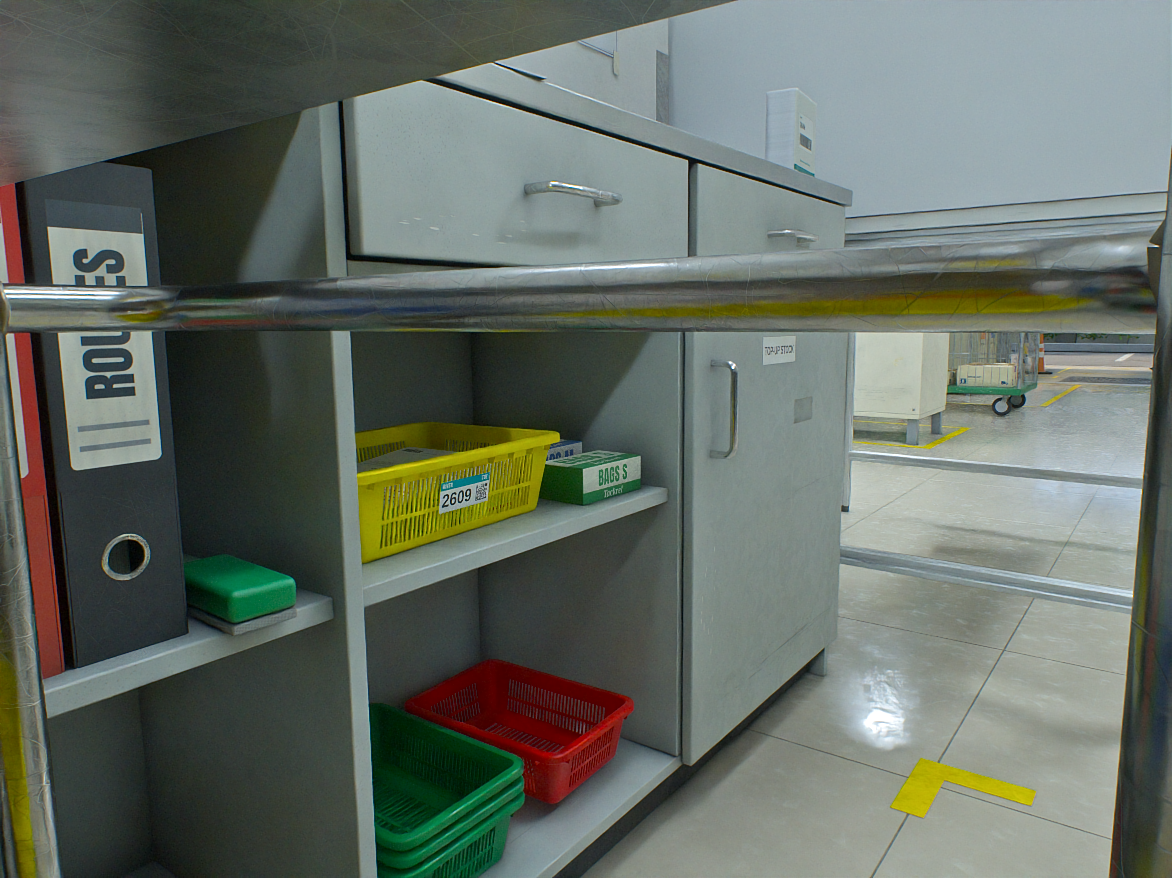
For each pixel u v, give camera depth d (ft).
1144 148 4.203
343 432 2.100
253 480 2.329
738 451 3.822
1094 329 0.590
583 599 3.891
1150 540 0.358
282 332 2.166
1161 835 0.357
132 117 0.761
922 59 4.789
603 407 3.691
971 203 4.721
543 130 2.566
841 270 0.682
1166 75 4.114
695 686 3.650
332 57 0.593
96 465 1.736
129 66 0.610
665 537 3.581
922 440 15.049
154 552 1.850
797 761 4.203
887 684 5.074
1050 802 3.830
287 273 2.123
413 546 2.622
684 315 0.776
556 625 4.009
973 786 3.961
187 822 2.813
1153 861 0.361
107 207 1.716
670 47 5.771
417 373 3.849
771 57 5.337
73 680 1.681
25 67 0.610
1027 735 4.443
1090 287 0.566
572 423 3.804
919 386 14.287
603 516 3.161
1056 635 5.827
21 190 1.606
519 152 2.485
